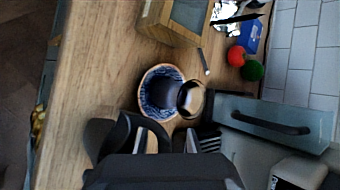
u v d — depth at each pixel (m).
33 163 0.571
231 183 0.128
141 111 0.299
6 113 0.847
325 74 0.549
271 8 0.669
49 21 0.931
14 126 0.870
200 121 0.440
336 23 0.550
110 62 0.280
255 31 0.518
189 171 0.127
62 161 0.245
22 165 0.901
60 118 0.240
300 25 0.621
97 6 0.261
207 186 0.119
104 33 0.270
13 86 0.856
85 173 0.132
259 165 0.354
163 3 0.249
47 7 0.921
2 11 0.812
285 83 0.626
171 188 0.116
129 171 0.122
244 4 0.424
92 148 0.207
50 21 0.934
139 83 0.317
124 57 0.295
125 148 0.293
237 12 0.423
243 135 0.388
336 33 0.546
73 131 0.252
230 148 0.404
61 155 0.244
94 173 0.127
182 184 0.119
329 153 0.323
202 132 0.391
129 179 0.118
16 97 0.866
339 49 0.534
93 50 0.261
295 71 0.609
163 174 0.123
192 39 0.291
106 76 0.277
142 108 0.299
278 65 0.652
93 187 0.115
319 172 0.250
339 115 0.511
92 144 0.211
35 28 0.895
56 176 0.242
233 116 0.330
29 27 0.879
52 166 0.238
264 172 0.346
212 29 0.445
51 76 0.591
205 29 0.310
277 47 0.665
